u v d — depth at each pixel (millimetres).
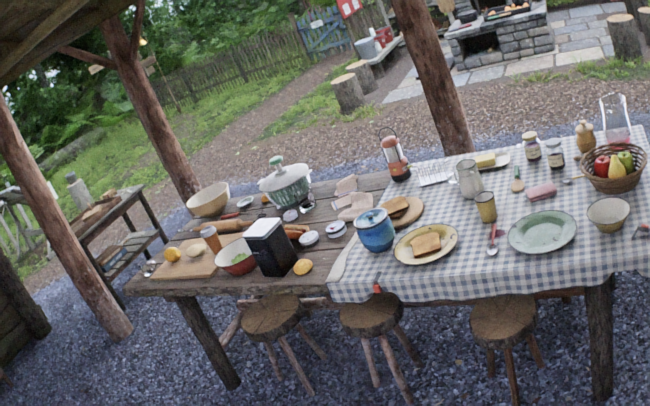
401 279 1615
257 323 2288
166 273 2327
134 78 4249
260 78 11633
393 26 8939
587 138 1753
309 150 5680
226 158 6812
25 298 4003
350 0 7601
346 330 1988
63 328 4153
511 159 2011
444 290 1561
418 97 5846
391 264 1713
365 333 1926
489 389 1970
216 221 2719
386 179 2331
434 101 3225
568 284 1355
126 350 3393
